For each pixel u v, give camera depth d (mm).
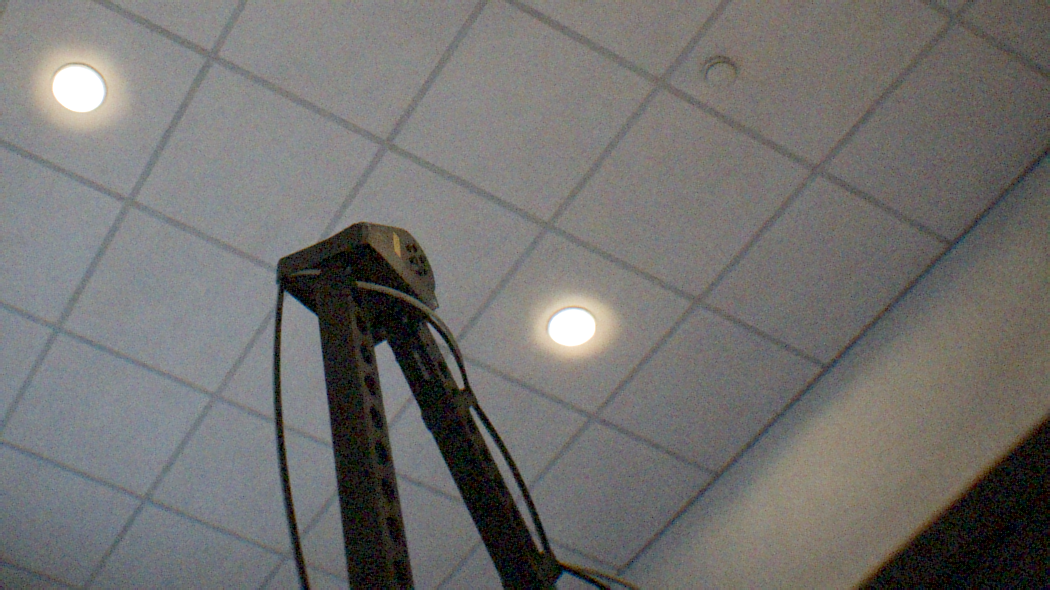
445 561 3542
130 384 3212
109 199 2913
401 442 3303
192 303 3070
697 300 3037
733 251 2961
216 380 3200
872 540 2705
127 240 2974
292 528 618
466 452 805
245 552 3536
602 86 2734
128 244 2980
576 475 3355
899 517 2665
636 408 3226
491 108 2768
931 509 2592
